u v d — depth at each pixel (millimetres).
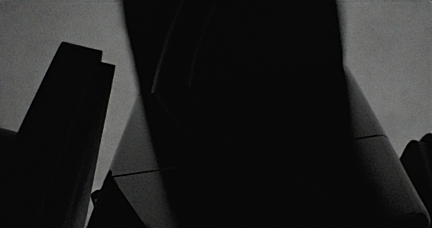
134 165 88
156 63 120
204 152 88
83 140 70
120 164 89
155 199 78
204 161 85
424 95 120
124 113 123
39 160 64
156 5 116
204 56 119
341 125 88
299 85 106
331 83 104
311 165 79
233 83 113
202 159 86
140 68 120
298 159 81
